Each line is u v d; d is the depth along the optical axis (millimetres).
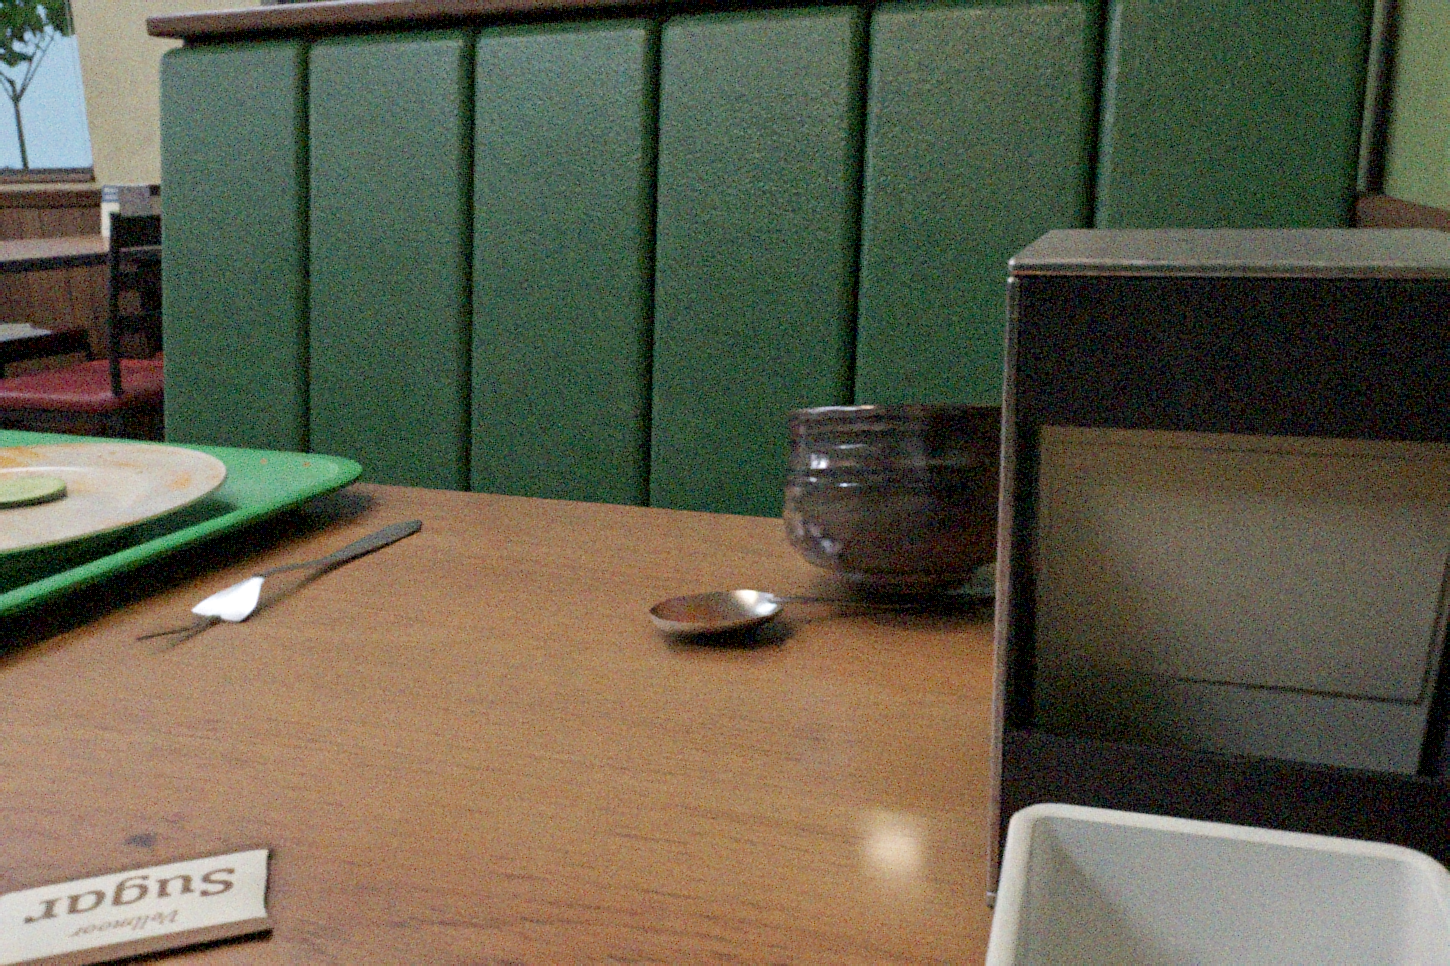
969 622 482
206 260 1320
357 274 1255
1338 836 268
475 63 1191
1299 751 297
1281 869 230
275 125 1274
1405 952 226
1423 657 275
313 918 298
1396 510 261
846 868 315
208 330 1327
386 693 426
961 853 321
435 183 1214
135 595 530
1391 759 290
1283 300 248
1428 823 262
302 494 614
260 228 1292
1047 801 286
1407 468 256
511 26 1184
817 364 1096
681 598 489
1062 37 1000
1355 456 259
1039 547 291
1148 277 255
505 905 302
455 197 1209
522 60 1170
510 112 1179
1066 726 313
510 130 1180
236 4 3636
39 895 303
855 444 467
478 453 1225
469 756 379
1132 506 278
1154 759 277
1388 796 263
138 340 4044
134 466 673
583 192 1160
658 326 1147
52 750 388
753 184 1101
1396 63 937
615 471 1174
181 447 726
